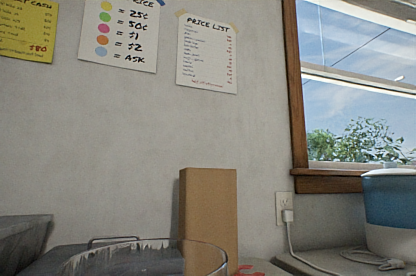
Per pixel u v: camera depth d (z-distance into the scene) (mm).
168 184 652
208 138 719
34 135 564
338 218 837
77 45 637
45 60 598
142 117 662
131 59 679
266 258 712
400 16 1140
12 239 356
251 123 783
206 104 738
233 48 813
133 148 638
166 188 648
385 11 1105
